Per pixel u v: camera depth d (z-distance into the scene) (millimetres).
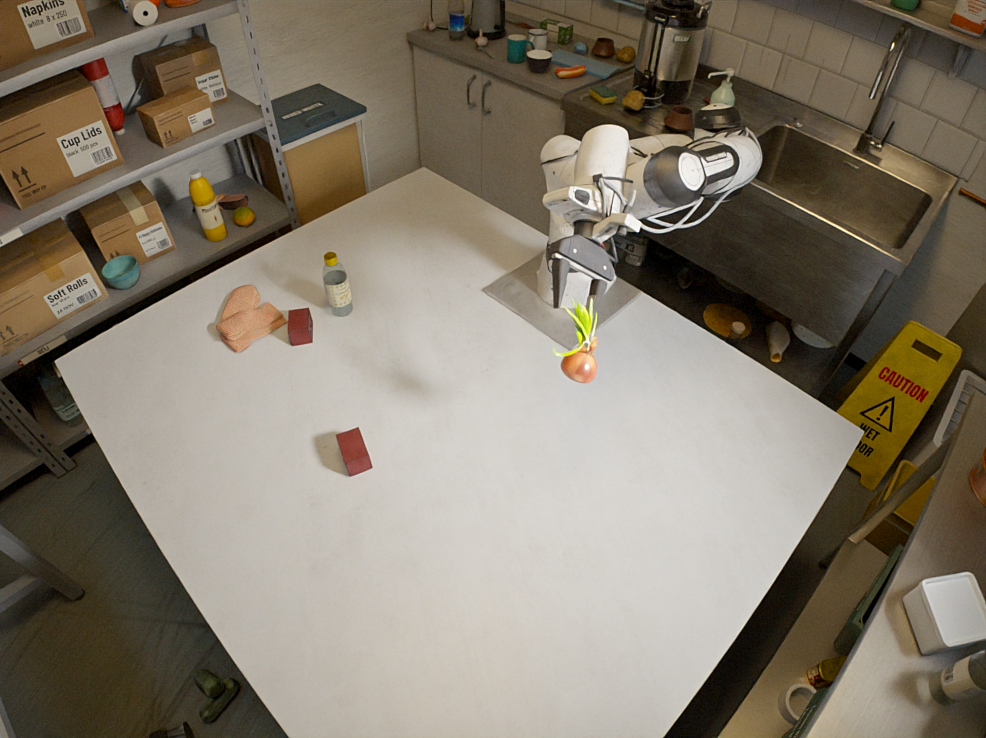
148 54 1772
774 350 2146
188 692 1547
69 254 1690
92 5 1624
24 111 1383
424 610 977
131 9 1411
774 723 1317
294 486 1133
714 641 937
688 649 930
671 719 856
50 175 1521
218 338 1396
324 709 865
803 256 1705
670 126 1897
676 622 962
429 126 2837
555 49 2394
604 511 1105
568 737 842
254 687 882
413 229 1689
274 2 2057
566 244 901
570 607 982
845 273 1627
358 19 2350
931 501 1006
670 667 911
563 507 1110
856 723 757
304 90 2309
